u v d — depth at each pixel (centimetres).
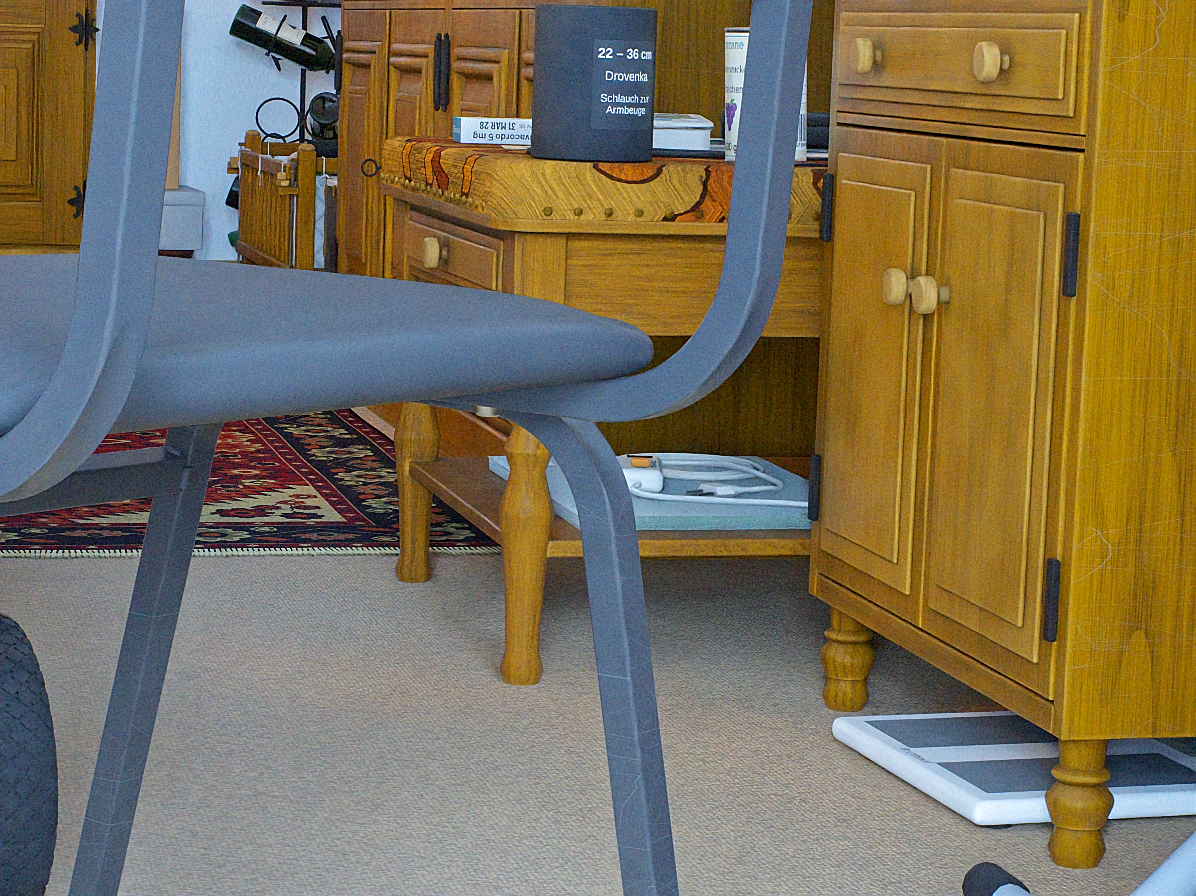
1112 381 215.2
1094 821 220.6
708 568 342.9
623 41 271.6
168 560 151.3
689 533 283.5
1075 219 214.2
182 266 136.9
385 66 464.0
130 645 153.2
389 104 457.5
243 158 615.3
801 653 296.7
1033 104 221.6
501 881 213.0
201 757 245.9
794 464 332.8
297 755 247.8
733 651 296.5
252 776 240.3
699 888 213.0
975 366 231.6
